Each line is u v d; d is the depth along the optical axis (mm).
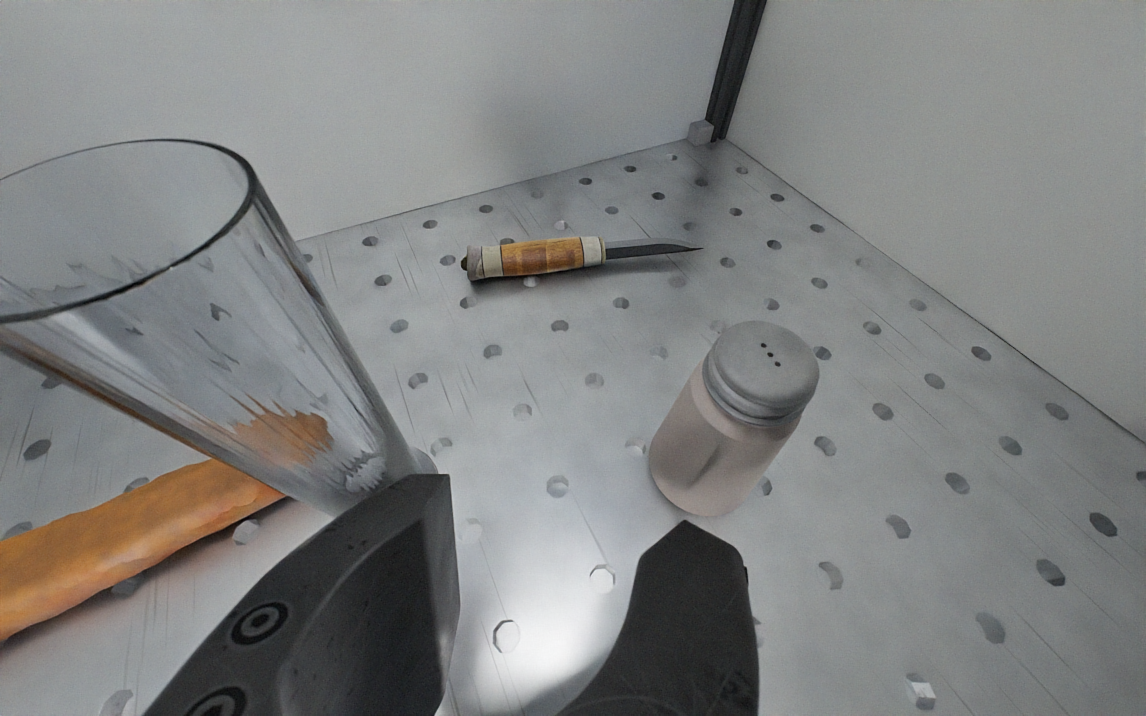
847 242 365
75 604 187
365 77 291
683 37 378
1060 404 273
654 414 262
